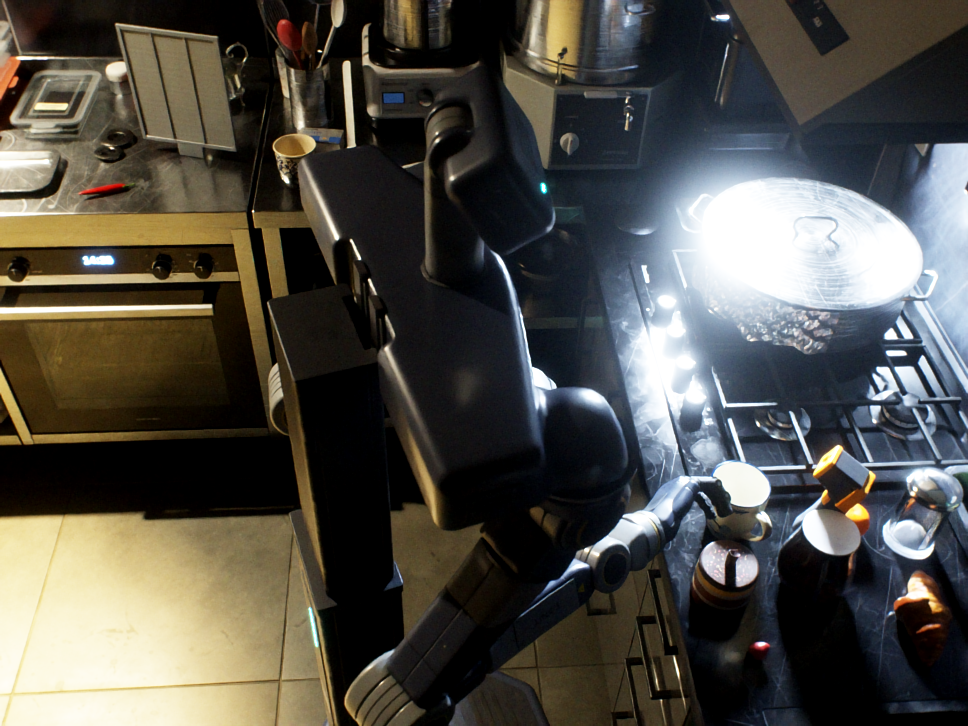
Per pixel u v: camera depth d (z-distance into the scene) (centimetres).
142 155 221.3
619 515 97.3
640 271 195.1
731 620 140.0
